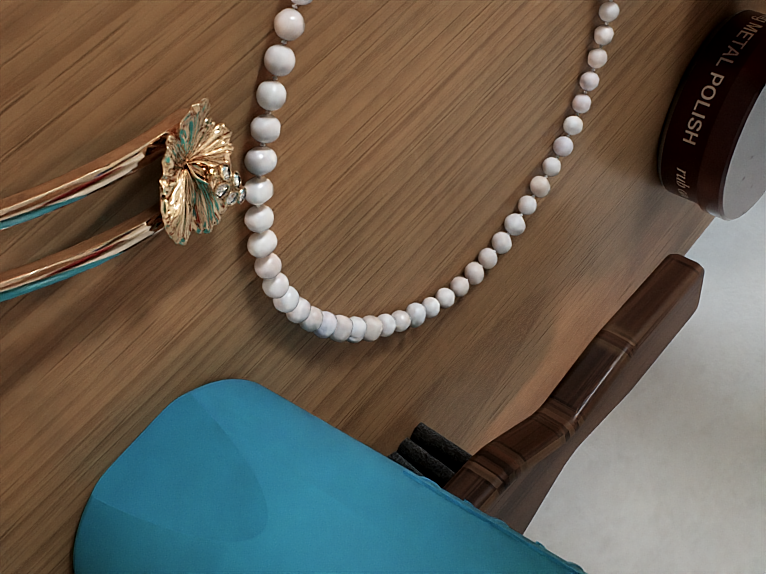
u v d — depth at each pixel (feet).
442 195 0.982
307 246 0.848
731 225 1.761
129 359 0.741
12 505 0.715
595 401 1.212
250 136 0.737
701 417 1.557
